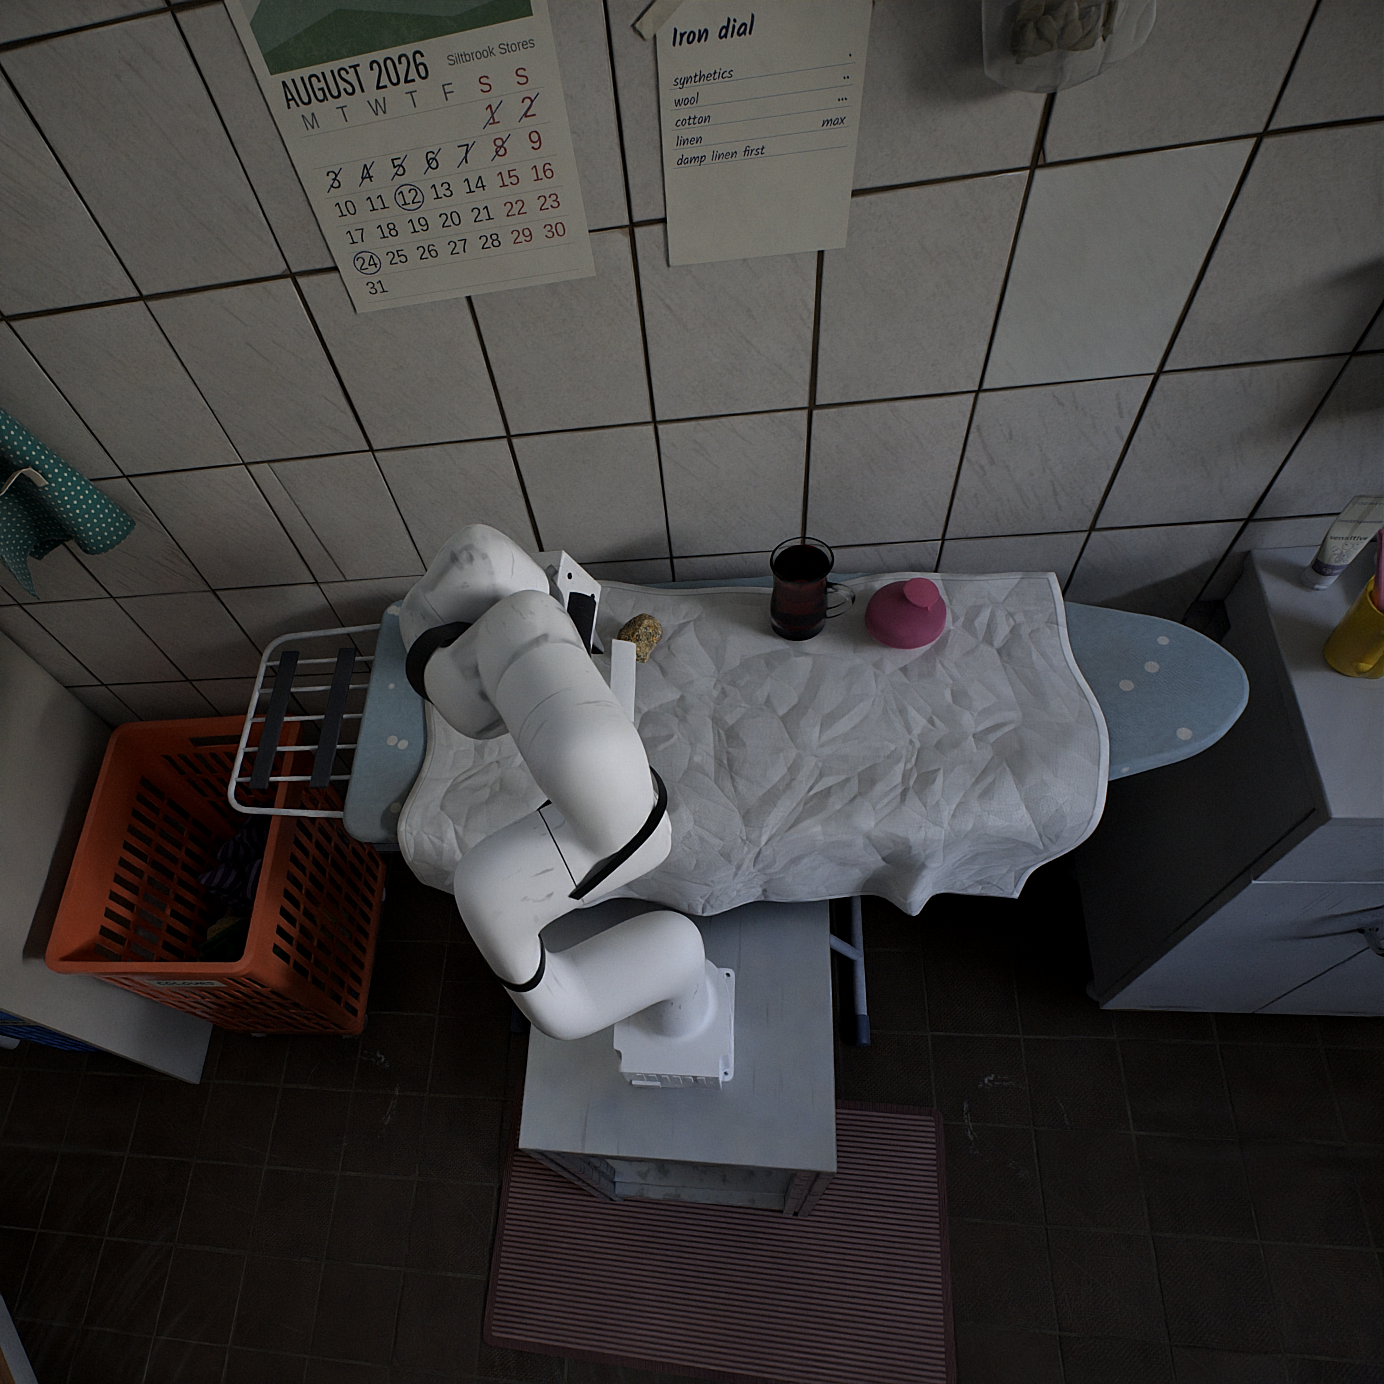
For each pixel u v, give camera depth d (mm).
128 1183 1851
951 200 753
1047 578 1027
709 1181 1498
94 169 792
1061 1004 1650
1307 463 946
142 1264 1775
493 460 1041
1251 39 641
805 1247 1561
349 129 744
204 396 996
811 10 649
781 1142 1016
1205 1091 1546
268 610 1322
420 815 1048
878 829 938
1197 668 949
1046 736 942
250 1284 1720
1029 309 828
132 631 1397
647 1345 1545
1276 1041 1557
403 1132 1787
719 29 663
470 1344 1603
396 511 1125
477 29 676
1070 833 936
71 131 766
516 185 772
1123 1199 1503
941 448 971
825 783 973
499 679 690
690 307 857
